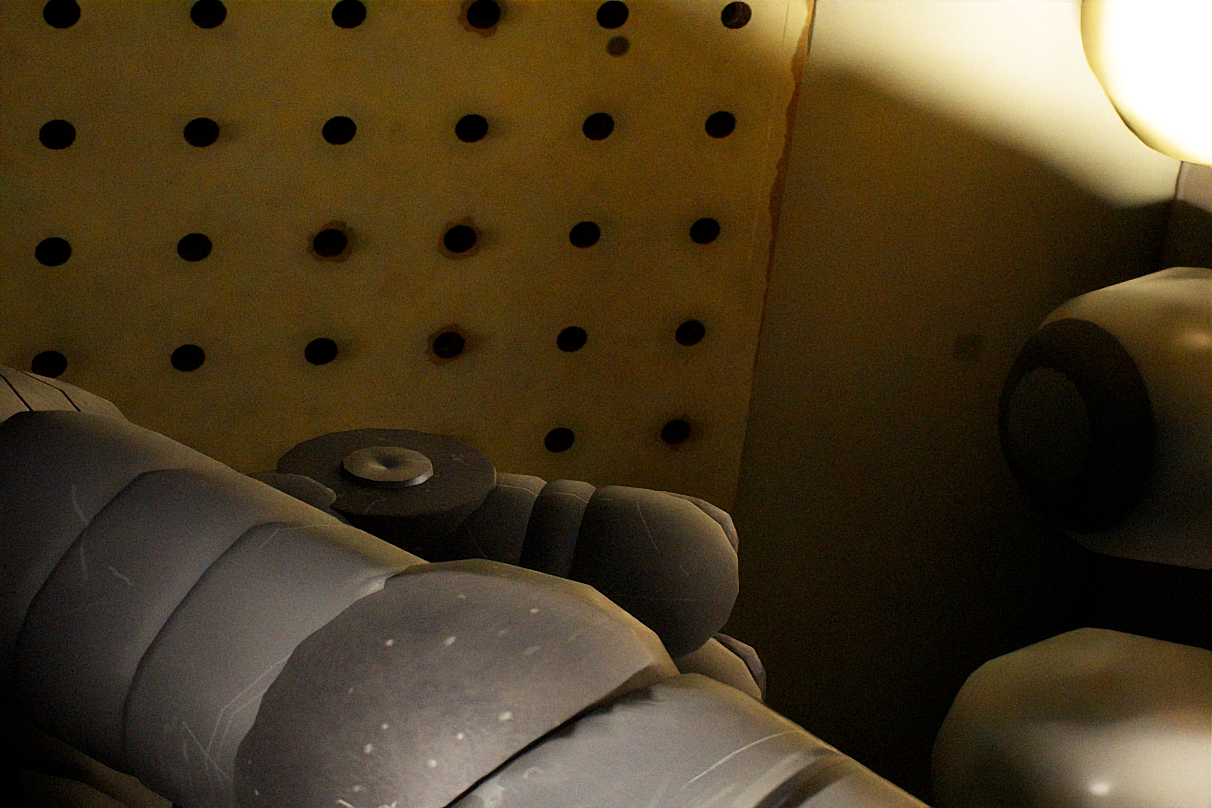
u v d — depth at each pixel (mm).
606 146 518
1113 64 419
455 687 121
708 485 564
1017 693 469
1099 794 455
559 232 523
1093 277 600
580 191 521
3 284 482
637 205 527
